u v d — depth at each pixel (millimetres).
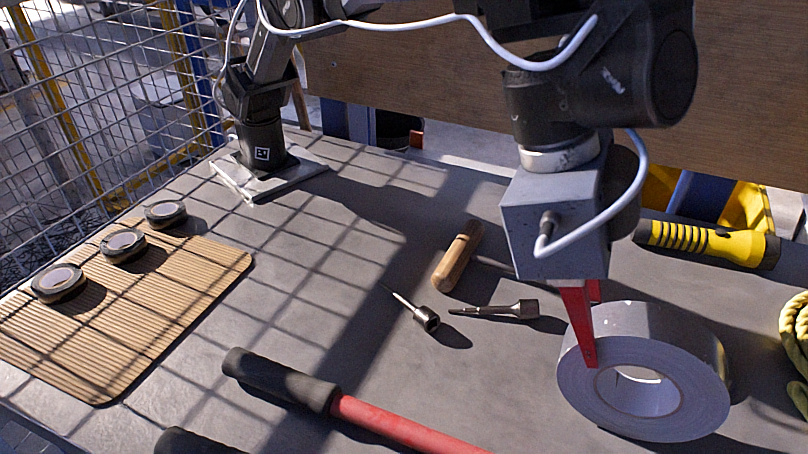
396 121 2327
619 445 467
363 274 646
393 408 496
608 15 271
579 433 476
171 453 431
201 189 798
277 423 484
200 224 727
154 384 518
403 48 764
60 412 493
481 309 585
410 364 537
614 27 270
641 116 279
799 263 664
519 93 332
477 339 564
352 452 461
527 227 335
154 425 482
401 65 782
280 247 688
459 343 559
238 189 792
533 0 295
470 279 639
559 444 468
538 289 625
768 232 898
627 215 339
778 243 627
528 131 343
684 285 631
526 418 488
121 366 530
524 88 328
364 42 785
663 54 269
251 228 720
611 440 471
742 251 637
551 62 299
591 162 347
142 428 479
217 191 794
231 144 912
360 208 759
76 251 680
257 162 808
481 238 684
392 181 817
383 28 423
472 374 528
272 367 496
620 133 702
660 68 269
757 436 474
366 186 805
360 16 472
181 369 532
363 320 585
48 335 562
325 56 830
